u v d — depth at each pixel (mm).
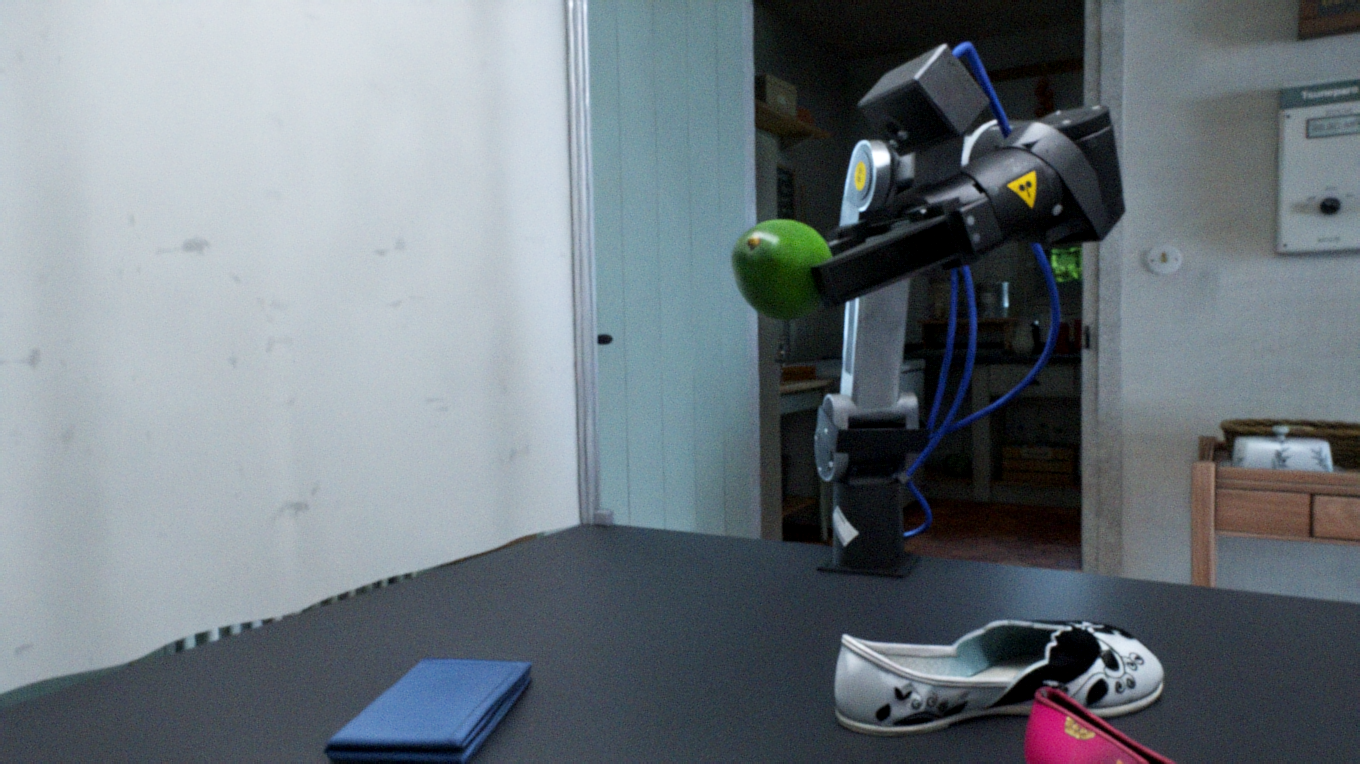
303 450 910
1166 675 698
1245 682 683
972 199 592
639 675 714
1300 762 562
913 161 821
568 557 1084
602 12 2110
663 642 787
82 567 752
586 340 1244
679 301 2395
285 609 891
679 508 2406
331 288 945
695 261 2459
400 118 1014
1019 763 563
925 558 1047
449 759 574
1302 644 760
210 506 849
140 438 786
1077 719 505
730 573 1000
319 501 933
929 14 5528
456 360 1085
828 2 5277
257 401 870
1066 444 5777
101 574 759
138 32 791
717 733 611
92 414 752
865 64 6394
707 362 2517
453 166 1080
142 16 795
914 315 6331
